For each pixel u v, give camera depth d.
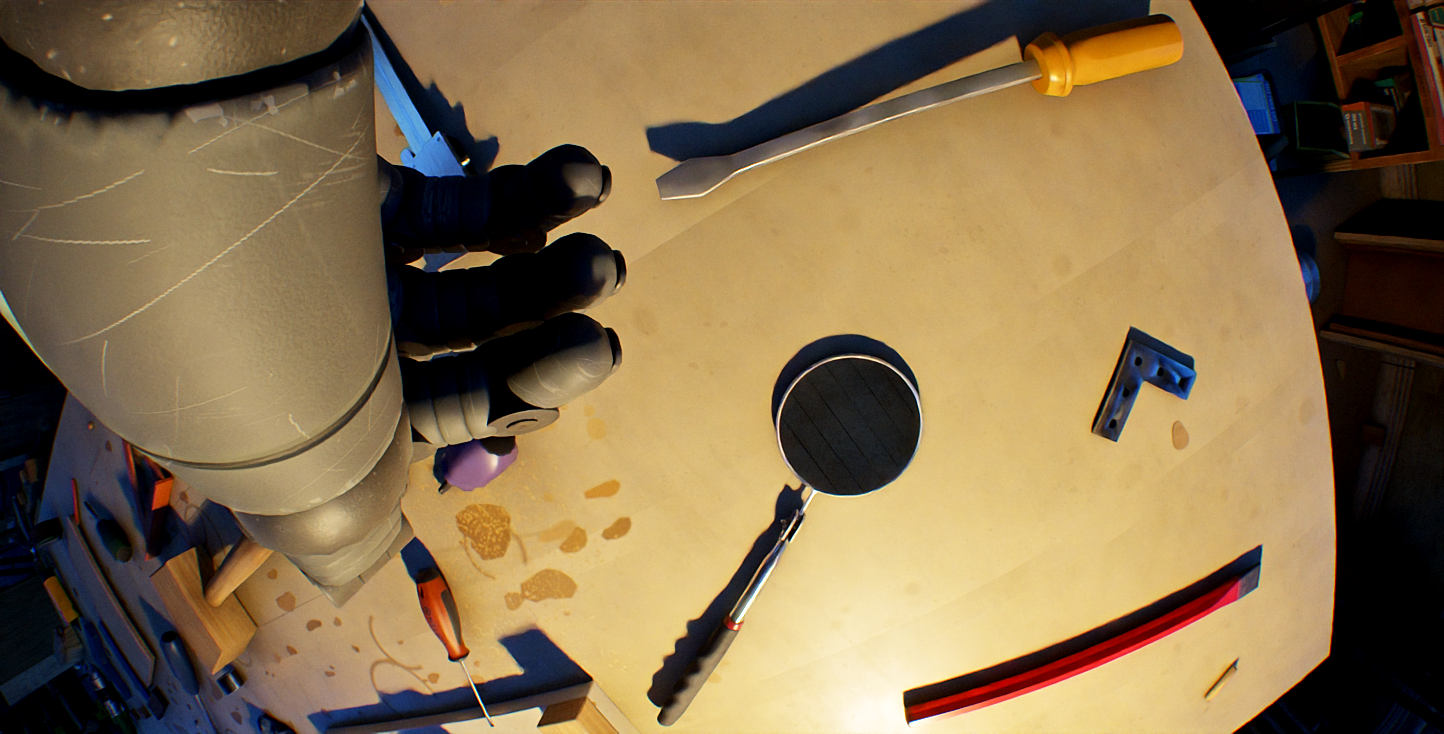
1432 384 0.744
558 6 0.273
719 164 0.269
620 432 0.307
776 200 0.278
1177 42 0.204
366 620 0.362
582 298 0.118
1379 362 0.955
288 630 0.384
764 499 0.304
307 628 0.378
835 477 0.291
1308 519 0.264
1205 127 0.241
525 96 0.283
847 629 0.312
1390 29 0.449
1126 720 0.304
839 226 0.277
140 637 0.460
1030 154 0.259
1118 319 0.266
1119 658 0.297
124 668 0.513
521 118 0.285
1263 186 0.240
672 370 0.298
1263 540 0.272
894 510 0.297
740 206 0.281
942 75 0.258
